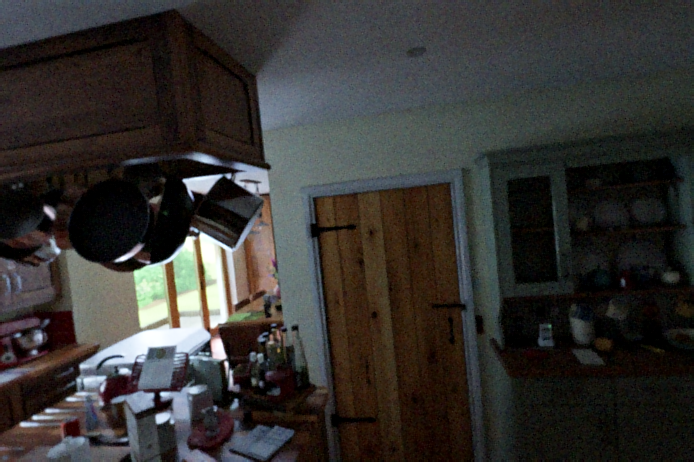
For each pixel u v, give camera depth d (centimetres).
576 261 229.1
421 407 255.6
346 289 260.4
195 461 135.3
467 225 242.9
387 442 261.5
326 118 247.7
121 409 179.4
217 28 122.1
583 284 224.6
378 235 254.0
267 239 713.7
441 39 146.9
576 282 216.6
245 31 125.8
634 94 221.0
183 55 110.9
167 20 109.2
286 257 267.1
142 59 112.9
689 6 140.1
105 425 179.2
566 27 147.4
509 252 213.4
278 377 169.4
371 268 256.2
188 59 114.0
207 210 146.4
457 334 248.2
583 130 227.1
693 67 214.7
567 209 206.5
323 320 263.8
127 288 427.2
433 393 253.5
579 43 164.6
